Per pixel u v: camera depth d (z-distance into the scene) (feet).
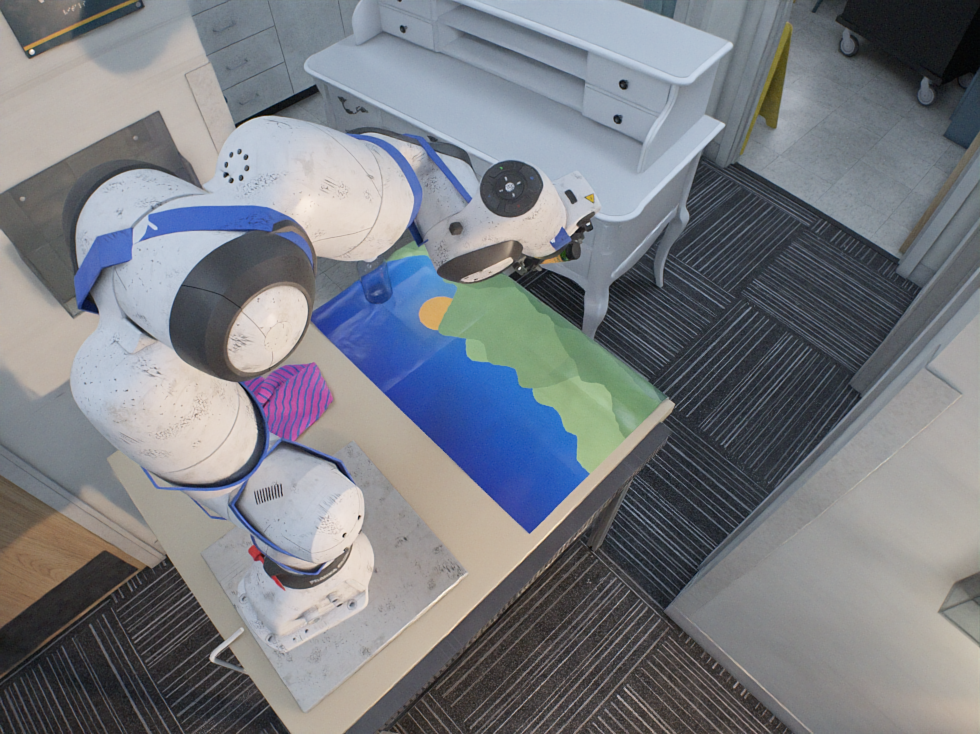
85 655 5.594
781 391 7.150
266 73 9.604
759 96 8.624
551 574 6.026
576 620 5.773
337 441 3.632
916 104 10.585
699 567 5.961
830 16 12.477
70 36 2.822
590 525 5.532
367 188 1.617
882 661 3.482
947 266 5.407
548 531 3.307
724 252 8.423
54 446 4.340
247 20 8.812
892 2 10.113
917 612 2.984
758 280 8.128
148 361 1.399
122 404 1.374
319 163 1.468
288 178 1.417
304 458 2.181
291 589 2.782
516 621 5.781
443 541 3.286
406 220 1.835
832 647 3.840
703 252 8.425
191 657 5.606
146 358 1.399
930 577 2.769
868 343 7.522
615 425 3.652
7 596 4.864
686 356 7.453
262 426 1.870
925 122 10.262
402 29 6.649
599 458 3.539
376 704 2.847
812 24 12.231
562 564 6.079
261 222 1.320
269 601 2.819
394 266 4.378
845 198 9.060
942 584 2.729
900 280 8.117
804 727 4.896
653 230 6.546
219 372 1.299
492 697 5.407
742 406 7.047
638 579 5.977
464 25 6.251
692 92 5.358
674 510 6.366
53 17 2.711
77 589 5.481
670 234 7.229
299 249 1.380
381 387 3.833
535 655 5.604
